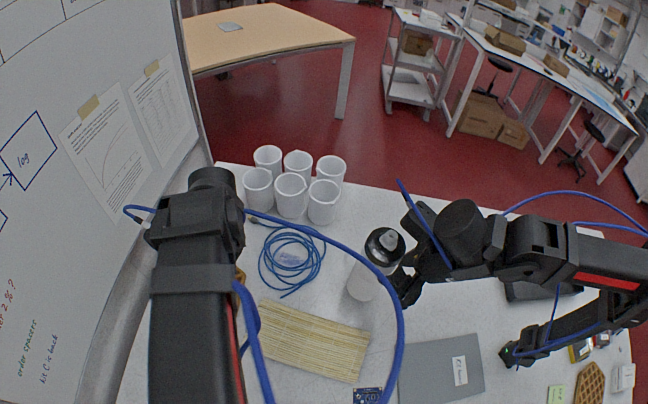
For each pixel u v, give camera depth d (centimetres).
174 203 20.3
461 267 31.3
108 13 26.2
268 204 67.5
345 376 44.3
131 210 44.3
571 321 29.1
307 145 200.3
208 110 223.9
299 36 161.5
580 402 31.6
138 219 31.4
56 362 21.9
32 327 18.9
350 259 62.4
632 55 208.8
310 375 45.0
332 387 43.6
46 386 18.0
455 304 55.7
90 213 33.2
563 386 37.2
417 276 37.5
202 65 127.7
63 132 25.2
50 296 23.7
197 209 20.3
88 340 30.8
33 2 12.6
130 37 33.2
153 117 46.3
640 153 196.5
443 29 185.3
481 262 28.3
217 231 18.6
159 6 37.0
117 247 40.7
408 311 54.7
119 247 41.3
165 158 53.7
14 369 12.9
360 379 44.9
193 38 159.5
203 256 17.1
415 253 44.0
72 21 20.3
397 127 225.1
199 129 66.2
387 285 20.4
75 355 26.7
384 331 51.6
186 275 15.3
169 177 56.7
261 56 143.7
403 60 204.6
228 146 194.3
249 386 42.4
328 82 267.6
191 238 18.2
